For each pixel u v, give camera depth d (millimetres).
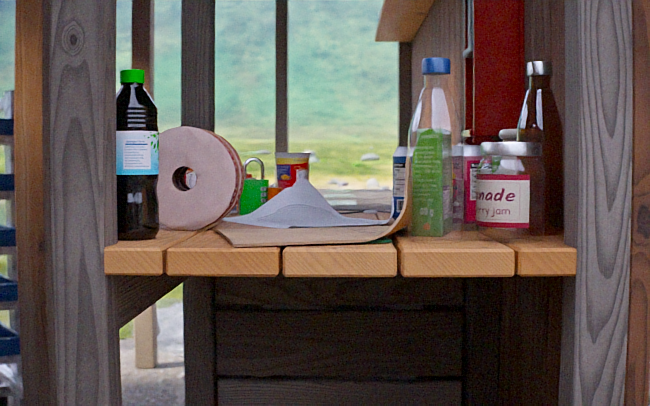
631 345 870
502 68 1390
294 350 1635
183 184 1161
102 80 868
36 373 2375
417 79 3456
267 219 1286
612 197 859
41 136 2332
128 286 1018
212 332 1621
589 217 861
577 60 858
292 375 1640
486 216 934
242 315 1633
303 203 1336
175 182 1119
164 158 1097
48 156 2381
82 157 870
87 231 875
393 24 3274
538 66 1015
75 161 870
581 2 847
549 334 1216
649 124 856
